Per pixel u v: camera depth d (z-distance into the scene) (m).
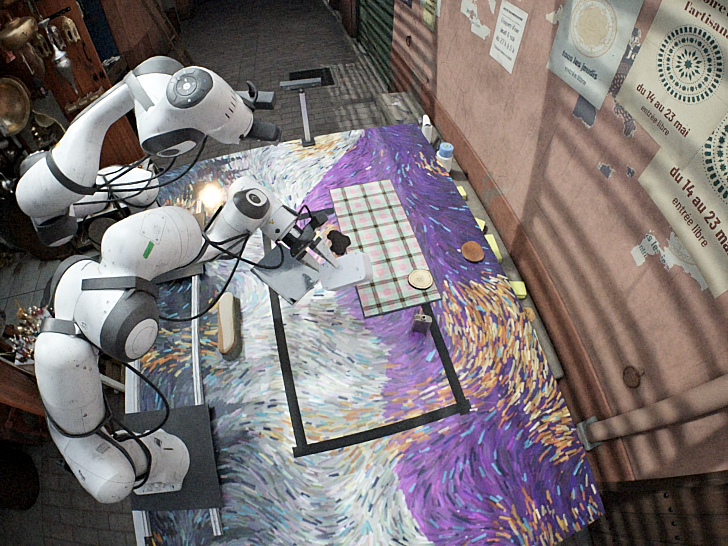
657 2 0.521
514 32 1.163
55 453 1.313
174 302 1.033
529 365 0.922
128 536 1.132
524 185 1.423
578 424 1.085
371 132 1.542
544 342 1.376
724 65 0.419
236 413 0.843
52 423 0.345
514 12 1.112
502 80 1.369
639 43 0.636
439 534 0.666
